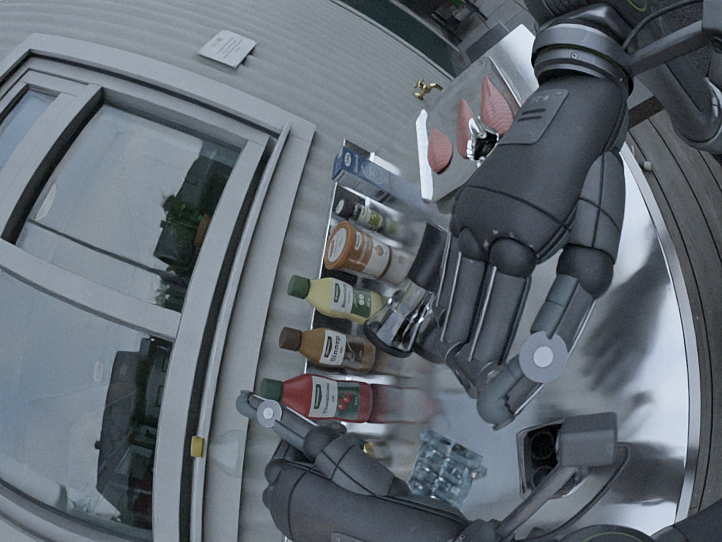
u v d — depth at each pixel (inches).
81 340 88.82
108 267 110.08
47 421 41.78
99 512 94.07
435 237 15.18
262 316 21.93
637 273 7.86
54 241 54.11
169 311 19.17
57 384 61.92
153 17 24.59
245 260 22.59
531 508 3.39
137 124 27.19
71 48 16.02
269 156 32.32
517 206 4.11
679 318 5.87
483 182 5.12
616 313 8.29
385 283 22.95
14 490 6.11
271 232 24.65
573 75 4.07
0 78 9.75
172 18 25.94
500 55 18.17
